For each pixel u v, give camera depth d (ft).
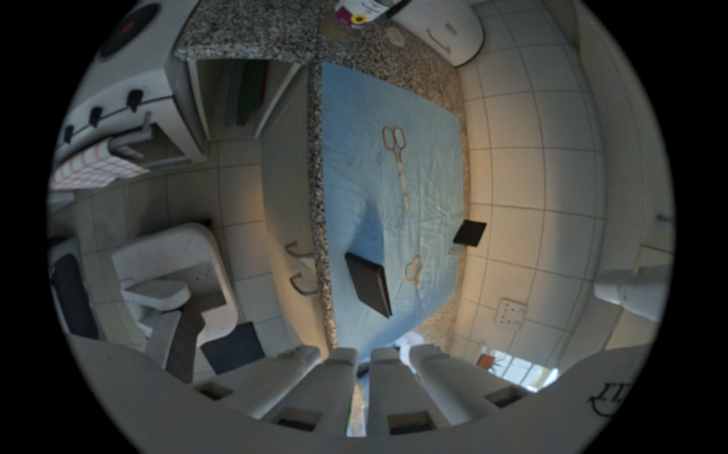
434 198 1.663
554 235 1.368
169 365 0.612
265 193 2.743
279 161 1.898
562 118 1.024
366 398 1.466
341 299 1.185
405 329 1.686
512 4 0.699
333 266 1.119
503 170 1.771
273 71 1.594
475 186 2.098
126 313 1.586
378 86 1.142
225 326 2.152
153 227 2.149
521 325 1.683
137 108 0.461
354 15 0.648
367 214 1.222
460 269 2.260
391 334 1.563
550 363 1.223
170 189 2.312
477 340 2.209
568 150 1.079
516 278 1.773
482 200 2.053
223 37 0.500
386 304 0.996
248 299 3.462
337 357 0.229
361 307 1.297
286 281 2.389
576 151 0.999
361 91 1.069
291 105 1.476
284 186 1.821
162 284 1.376
